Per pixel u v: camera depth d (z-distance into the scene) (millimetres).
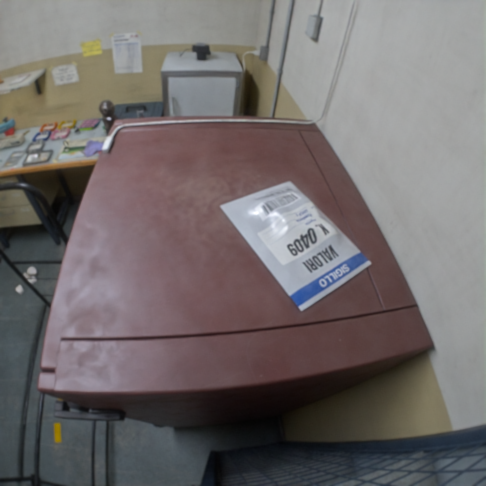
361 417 680
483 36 260
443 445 336
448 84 361
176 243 501
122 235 499
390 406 558
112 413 478
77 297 410
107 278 439
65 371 335
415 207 493
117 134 719
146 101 1932
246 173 649
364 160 657
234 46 1703
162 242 499
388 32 474
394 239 566
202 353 383
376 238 563
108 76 1706
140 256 474
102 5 1295
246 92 2009
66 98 1749
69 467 1203
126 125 741
